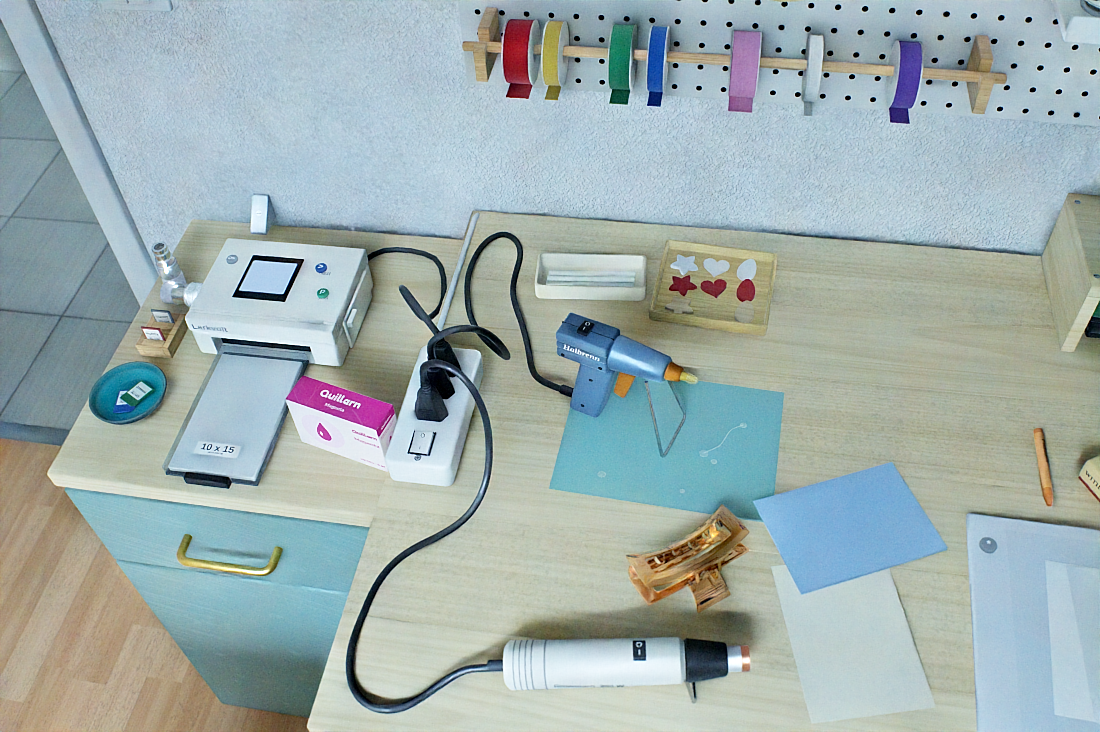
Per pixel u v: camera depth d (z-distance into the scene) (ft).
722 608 2.977
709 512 3.184
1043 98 3.275
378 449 3.450
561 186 4.070
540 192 4.112
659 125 3.770
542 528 3.183
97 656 5.611
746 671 2.740
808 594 2.986
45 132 8.889
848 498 3.187
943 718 2.730
